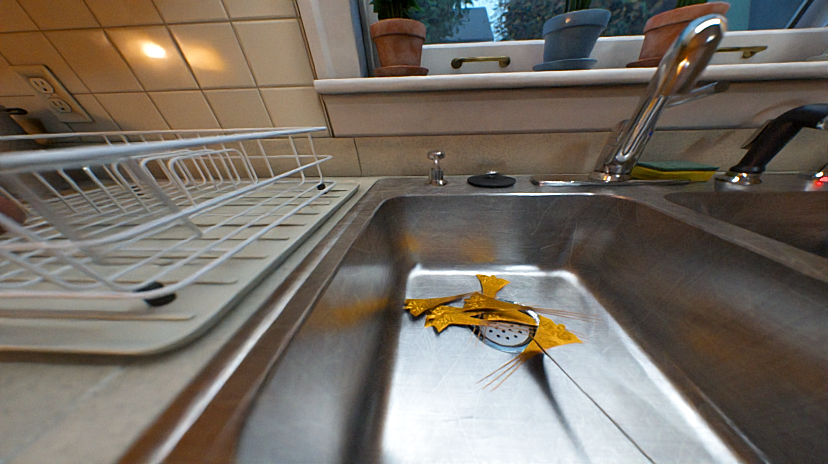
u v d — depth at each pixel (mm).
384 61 382
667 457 206
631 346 301
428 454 211
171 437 93
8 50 407
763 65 345
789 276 189
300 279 184
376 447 214
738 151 447
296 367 137
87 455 91
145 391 112
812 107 318
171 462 87
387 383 265
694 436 219
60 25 382
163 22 374
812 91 385
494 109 423
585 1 338
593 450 211
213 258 212
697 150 449
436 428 229
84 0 362
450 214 399
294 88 425
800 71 346
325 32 366
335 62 390
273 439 111
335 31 366
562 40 353
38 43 399
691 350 252
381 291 318
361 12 404
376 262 306
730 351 221
